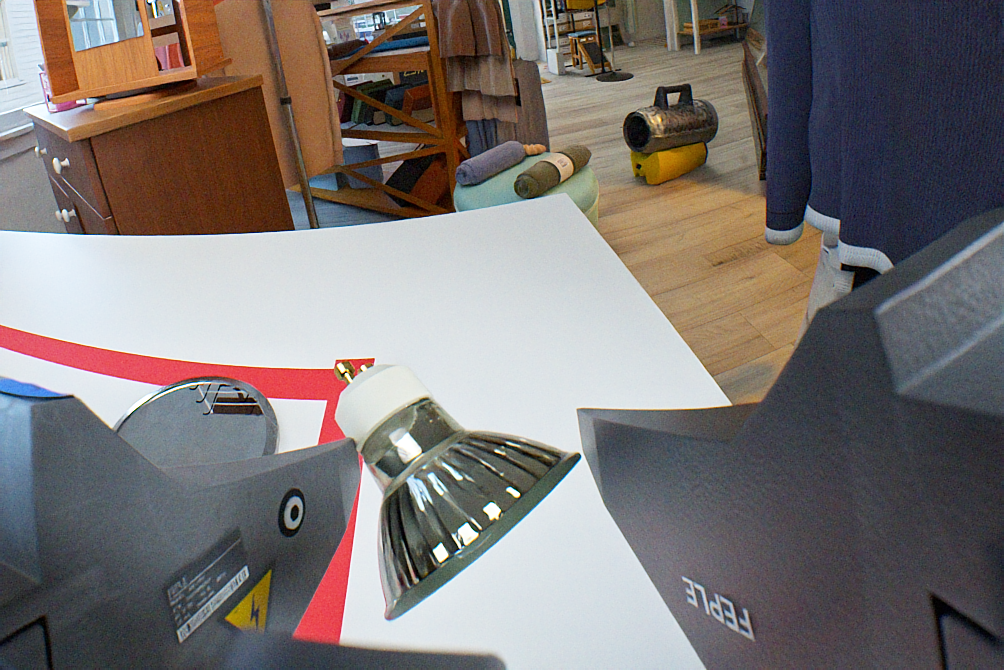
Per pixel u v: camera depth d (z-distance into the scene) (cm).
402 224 47.0
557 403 19.3
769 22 45.0
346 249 43.7
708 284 98.1
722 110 220.8
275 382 25.7
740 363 67.6
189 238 51.5
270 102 133.2
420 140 169.2
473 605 9.4
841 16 32.4
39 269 44.9
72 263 46.4
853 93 31.9
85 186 68.2
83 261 46.9
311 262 42.2
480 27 142.7
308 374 26.2
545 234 38.0
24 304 36.7
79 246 51.4
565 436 16.9
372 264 39.9
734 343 74.0
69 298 38.2
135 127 68.9
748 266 97.0
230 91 82.9
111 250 49.7
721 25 384.4
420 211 179.6
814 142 38.4
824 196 36.6
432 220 46.5
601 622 7.1
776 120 45.7
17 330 31.9
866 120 30.5
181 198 74.1
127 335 31.9
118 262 46.2
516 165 133.7
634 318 23.8
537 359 23.2
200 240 50.6
